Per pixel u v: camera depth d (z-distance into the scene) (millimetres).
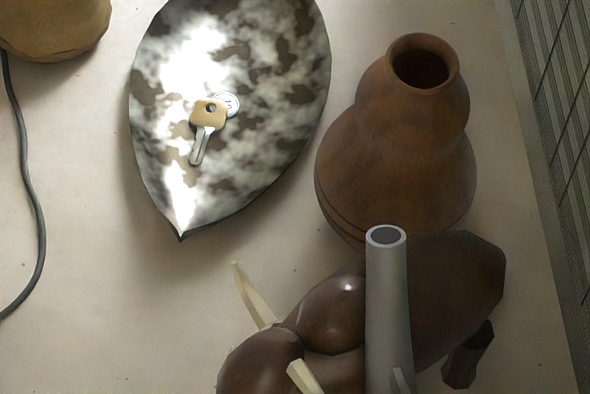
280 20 1156
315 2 1149
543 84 1051
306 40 1145
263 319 913
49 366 1019
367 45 1160
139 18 1156
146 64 1121
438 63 995
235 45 1146
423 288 936
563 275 1022
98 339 1031
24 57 1120
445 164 1000
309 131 1101
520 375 1041
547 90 1043
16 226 1066
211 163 1097
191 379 1022
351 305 905
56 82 1124
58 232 1066
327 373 926
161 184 1079
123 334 1034
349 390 937
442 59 970
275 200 1091
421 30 1170
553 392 1037
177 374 1023
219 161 1098
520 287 1073
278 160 1093
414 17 1176
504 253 1085
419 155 975
